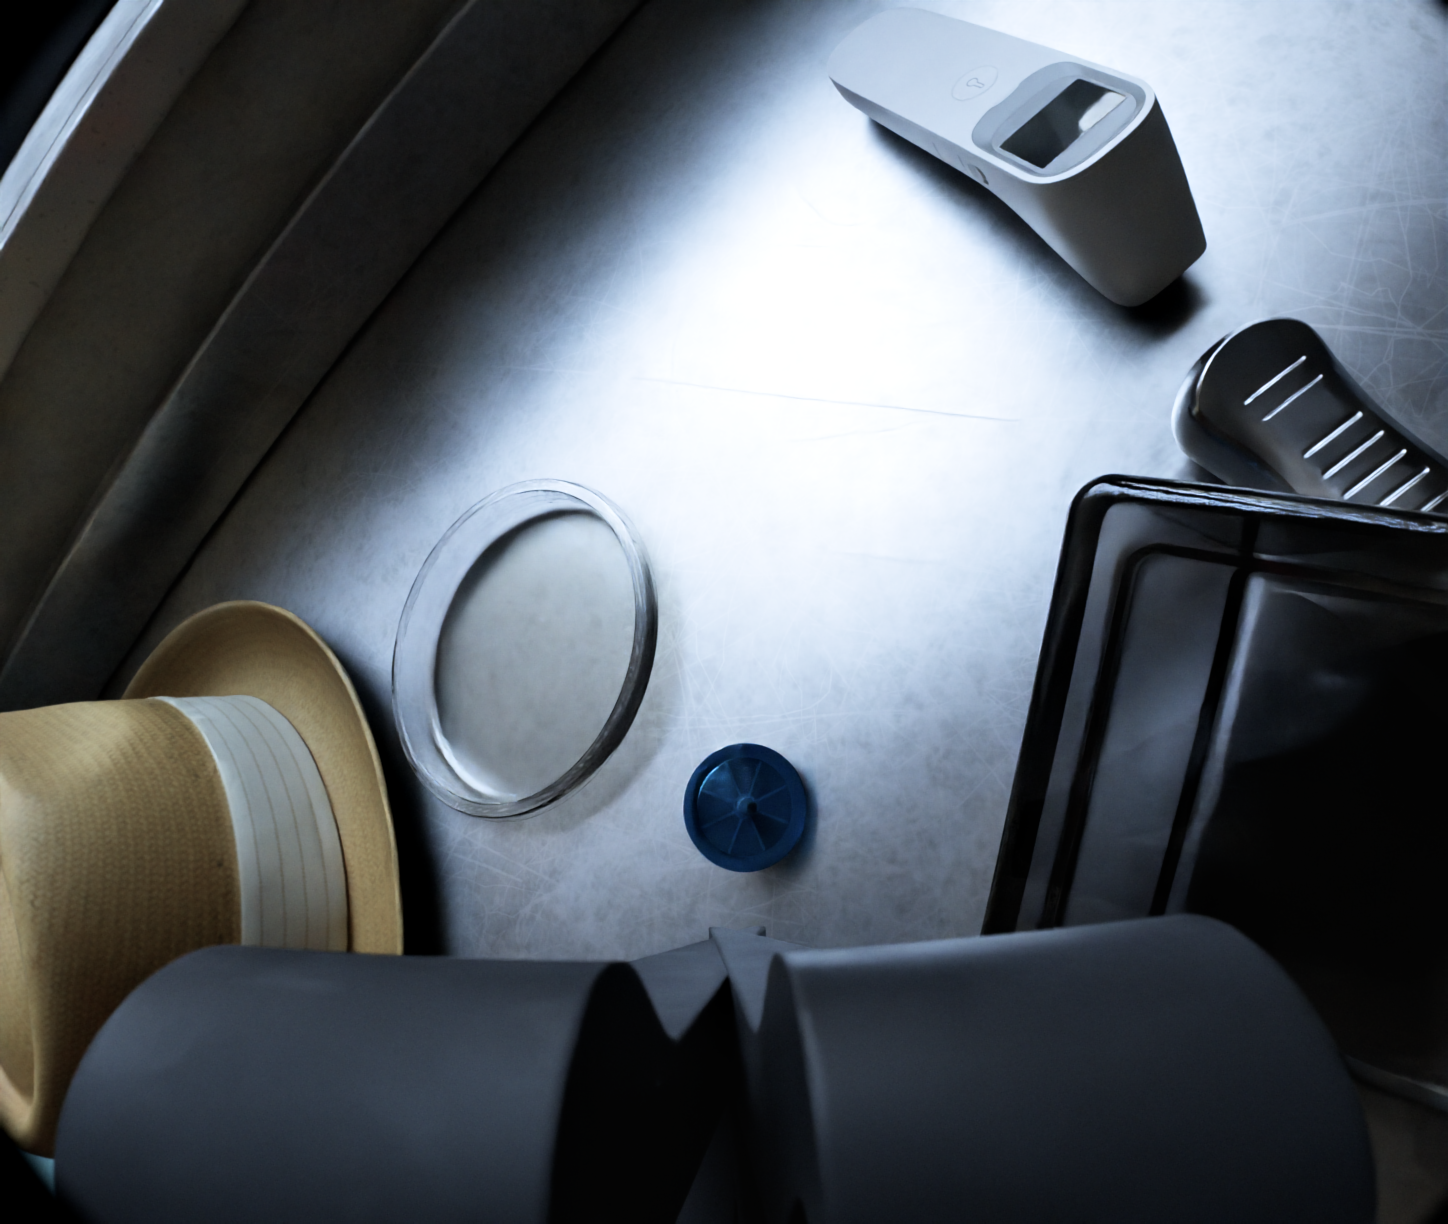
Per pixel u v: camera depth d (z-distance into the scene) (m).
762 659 0.235
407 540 0.329
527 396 0.314
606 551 0.274
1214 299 0.197
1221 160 0.204
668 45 0.330
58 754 0.258
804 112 0.281
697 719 0.241
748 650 0.238
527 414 0.311
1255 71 0.204
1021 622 0.202
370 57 0.338
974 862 0.194
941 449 0.224
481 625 0.294
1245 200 0.199
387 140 0.331
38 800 0.229
